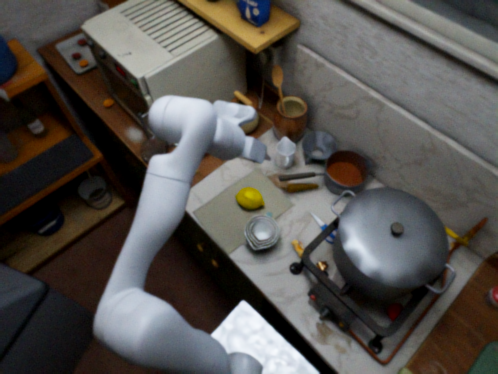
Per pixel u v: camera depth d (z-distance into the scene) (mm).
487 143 951
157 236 528
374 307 1106
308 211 1284
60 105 1685
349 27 1062
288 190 1306
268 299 1128
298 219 1267
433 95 987
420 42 924
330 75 1206
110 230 2213
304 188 1313
